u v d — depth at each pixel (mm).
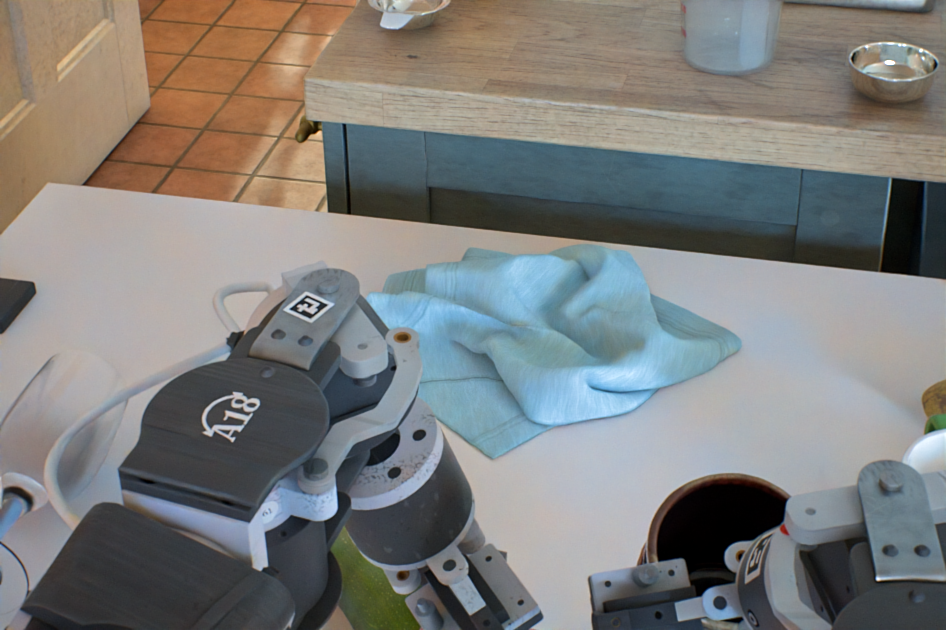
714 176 1483
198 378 648
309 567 656
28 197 3002
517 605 767
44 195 1532
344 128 1549
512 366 1262
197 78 3583
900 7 1567
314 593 666
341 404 701
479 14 1581
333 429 651
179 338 1344
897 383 1282
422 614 763
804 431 1236
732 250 1525
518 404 1263
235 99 3501
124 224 1488
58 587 578
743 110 1416
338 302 683
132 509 617
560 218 1548
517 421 1246
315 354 659
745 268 1416
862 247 1485
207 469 611
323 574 670
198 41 3732
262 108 3466
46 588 579
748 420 1247
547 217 1551
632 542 1140
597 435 1235
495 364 1281
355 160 1557
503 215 1560
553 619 1082
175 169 3264
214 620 578
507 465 1209
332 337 678
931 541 630
